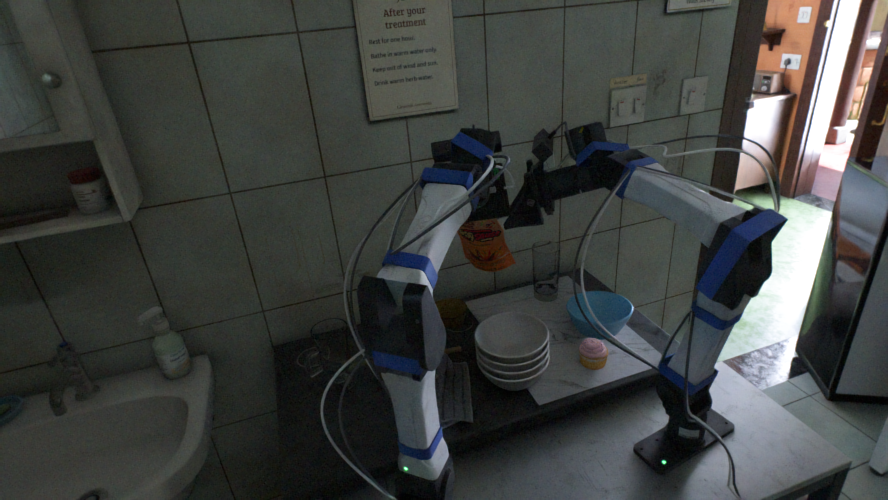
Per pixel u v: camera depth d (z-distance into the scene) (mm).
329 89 1068
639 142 1386
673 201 796
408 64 1095
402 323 653
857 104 5453
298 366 1176
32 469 1046
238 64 994
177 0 922
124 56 928
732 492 843
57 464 1063
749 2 1324
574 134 931
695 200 769
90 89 860
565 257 1458
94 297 1074
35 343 1071
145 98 965
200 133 1019
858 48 4485
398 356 643
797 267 2909
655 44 1284
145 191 1027
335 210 1175
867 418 1913
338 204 1172
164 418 1099
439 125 1179
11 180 940
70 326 1081
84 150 960
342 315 1289
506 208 936
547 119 1265
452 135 1199
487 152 788
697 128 1434
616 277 1555
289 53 1016
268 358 1267
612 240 1492
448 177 734
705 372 855
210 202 1077
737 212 743
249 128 1046
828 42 3325
